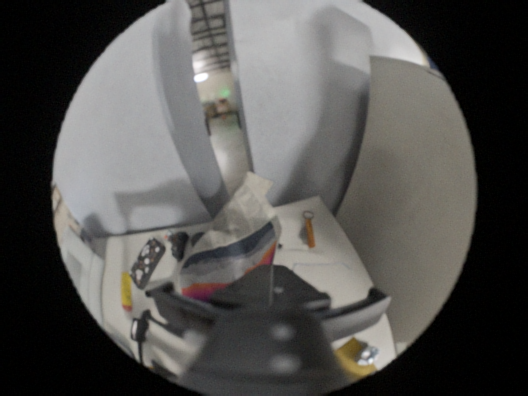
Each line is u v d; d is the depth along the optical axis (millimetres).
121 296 119
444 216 59
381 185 241
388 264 210
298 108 251
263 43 140
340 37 116
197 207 367
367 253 306
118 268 192
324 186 439
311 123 280
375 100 175
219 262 212
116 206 266
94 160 141
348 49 140
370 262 288
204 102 8194
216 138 3990
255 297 57
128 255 242
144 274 196
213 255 219
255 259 208
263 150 303
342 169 407
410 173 148
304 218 328
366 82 206
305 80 207
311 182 410
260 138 282
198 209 373
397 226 195
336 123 289
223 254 225
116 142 164
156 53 91
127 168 218
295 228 309
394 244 200
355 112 272
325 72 194
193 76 359
